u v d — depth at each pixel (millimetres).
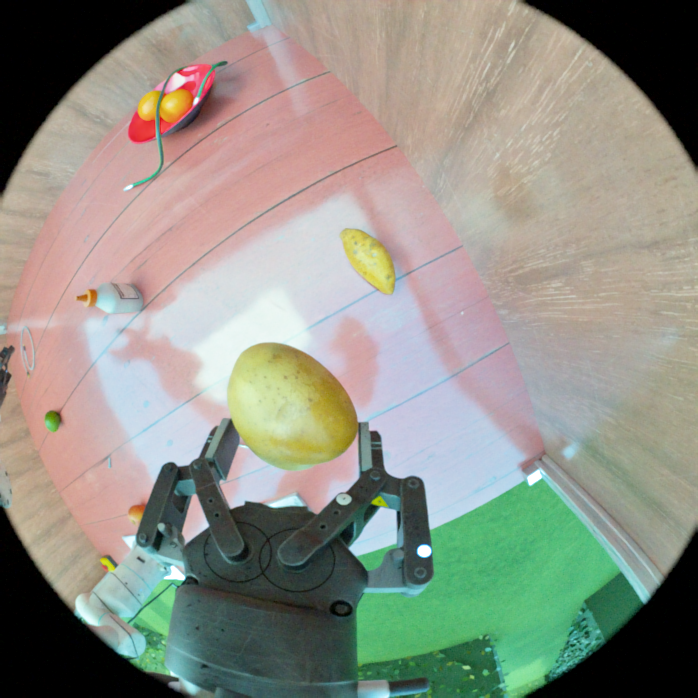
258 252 443
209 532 102
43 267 475
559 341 279
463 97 181
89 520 600
